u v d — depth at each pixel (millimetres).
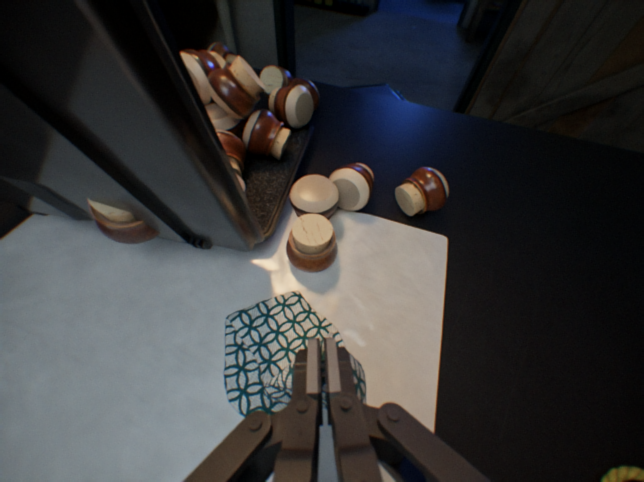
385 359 304
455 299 353
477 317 340
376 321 328
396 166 501
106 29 102
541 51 1053
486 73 1175
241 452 94
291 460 86
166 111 139
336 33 2725
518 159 535
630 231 441
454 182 485
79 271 342
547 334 333
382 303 342
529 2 952
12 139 176
